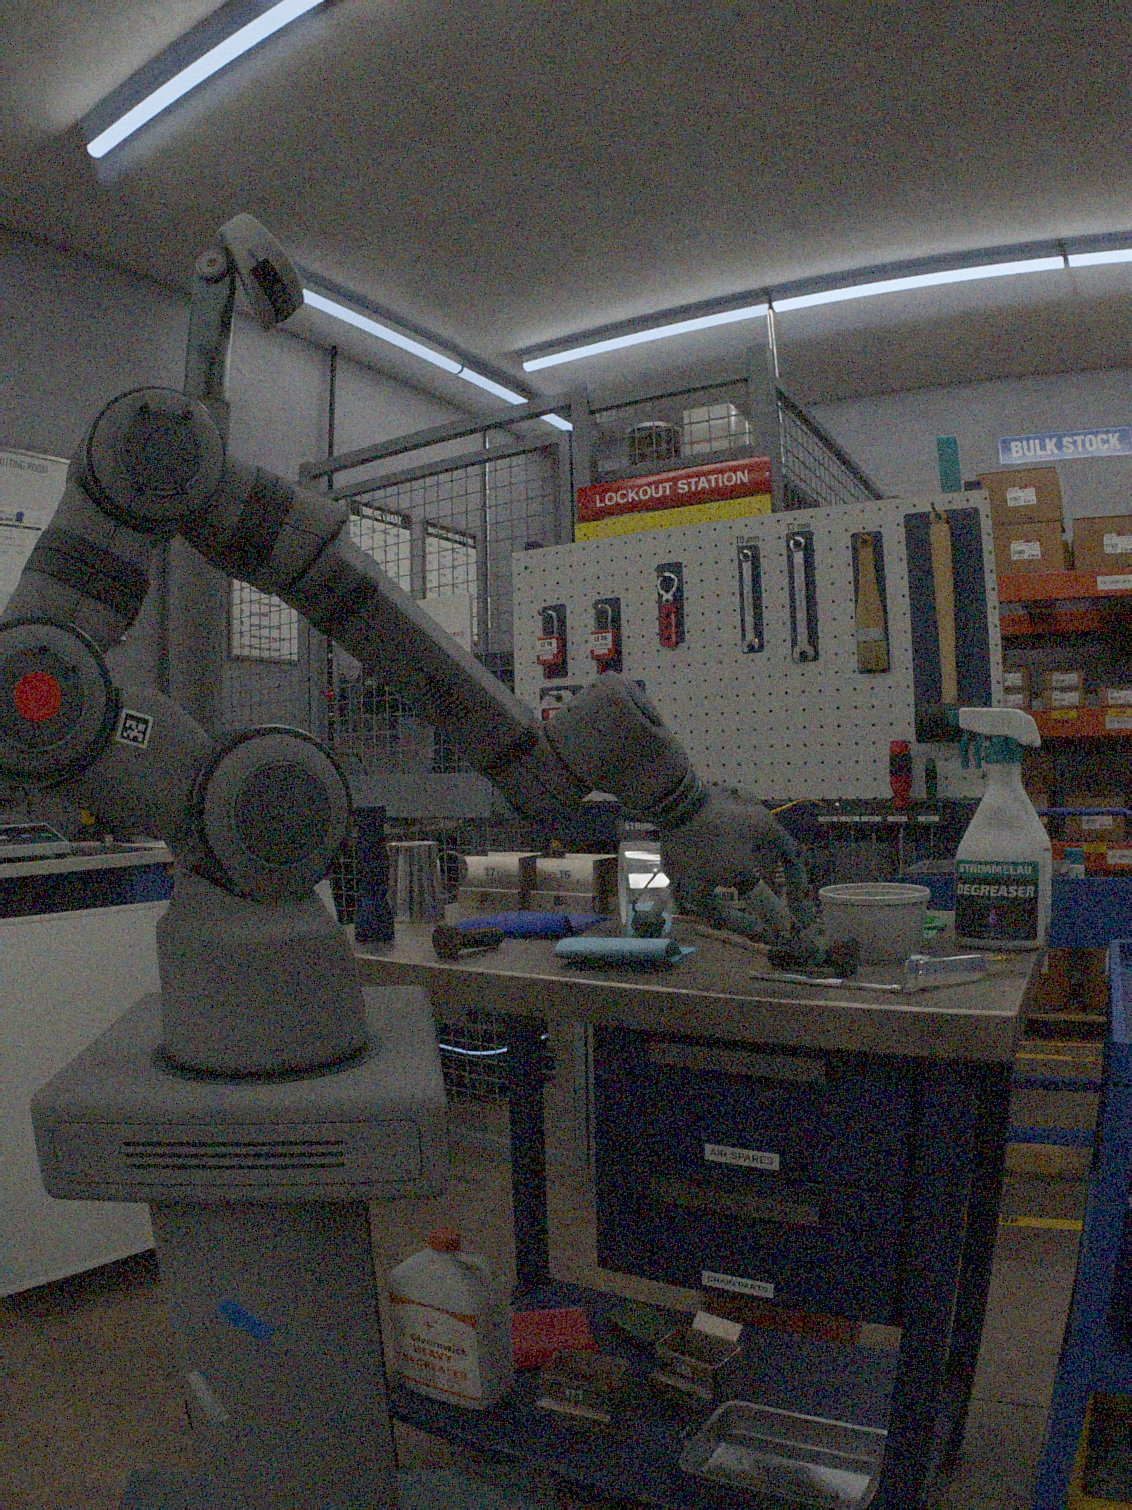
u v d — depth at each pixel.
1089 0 1.710
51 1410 1.323
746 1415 1.126
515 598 1.600
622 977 0.962
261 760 0.626
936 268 3.213
